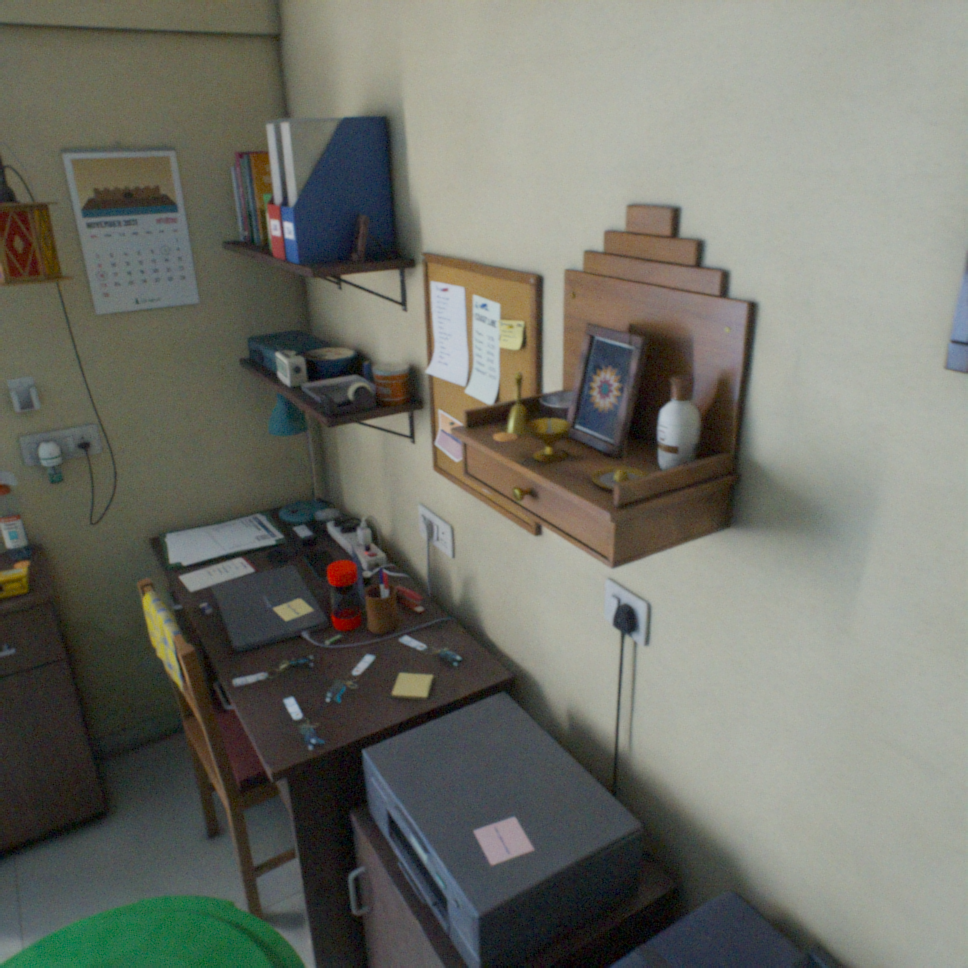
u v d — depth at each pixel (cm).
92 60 203.2
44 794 223.3
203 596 213.2
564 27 124.2
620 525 105.3
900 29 81.8
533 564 169.1
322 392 205.7
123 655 258.3
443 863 128.5
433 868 132.1
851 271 92.4
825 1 87.9
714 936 119.1
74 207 210.9
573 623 160.8
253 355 237.7
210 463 252.9
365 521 252.2
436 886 137.2
